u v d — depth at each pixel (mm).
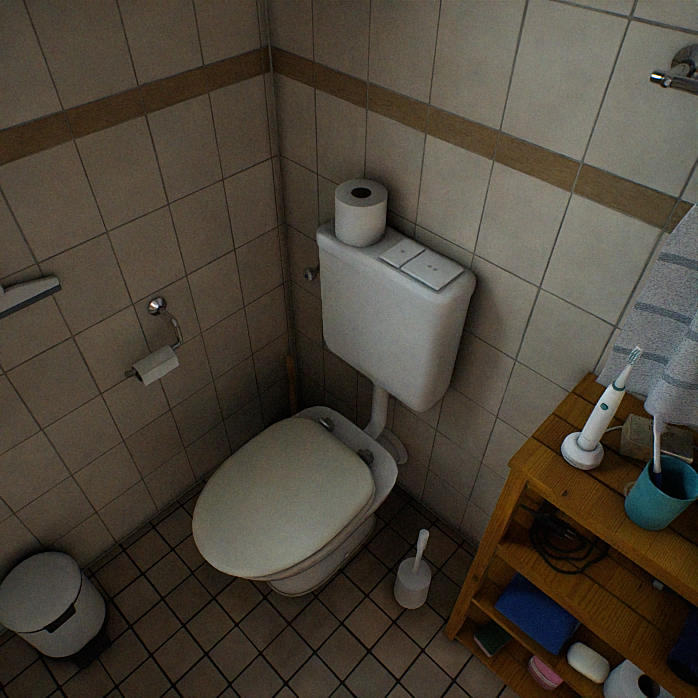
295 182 1429
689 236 730
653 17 712
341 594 1661
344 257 1217
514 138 937
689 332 779
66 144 1026
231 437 1925
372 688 1492
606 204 884
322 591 1666
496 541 1112
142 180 1175
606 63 778
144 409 1538
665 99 750
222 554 1284
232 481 1411
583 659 1212
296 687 1493
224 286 1519
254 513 1350
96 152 1074
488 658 1490
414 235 1227
